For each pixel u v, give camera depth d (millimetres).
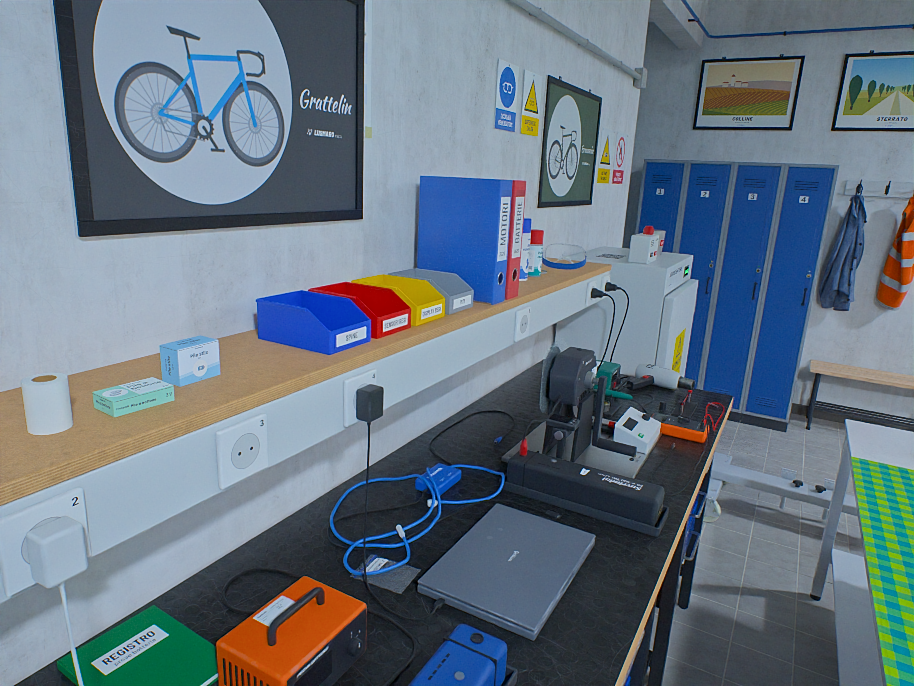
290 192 1217
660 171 4362
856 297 4353
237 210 1112
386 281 1440
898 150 4072
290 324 1088
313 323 1061
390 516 1371
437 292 1376
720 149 4587
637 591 1160
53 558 611
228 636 873
